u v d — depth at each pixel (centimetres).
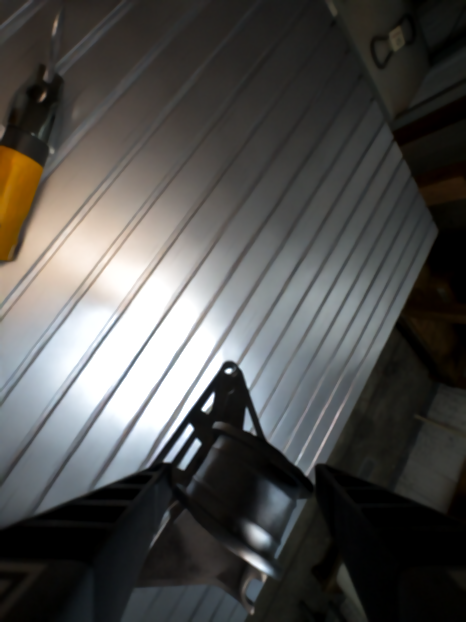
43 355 32.7
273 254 49.6
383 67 85.8
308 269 52.8
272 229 47.3
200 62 37.6
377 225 61.9
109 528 7.2
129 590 7.6
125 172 34.7
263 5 41.3
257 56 41.8
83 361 36.0
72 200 32.2
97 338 36.5
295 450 57.4
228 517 9.6
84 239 33.3
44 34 28.8
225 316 44.8
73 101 30.9
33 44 28.4
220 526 9.3
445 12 90.1
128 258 36.2
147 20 33.6
